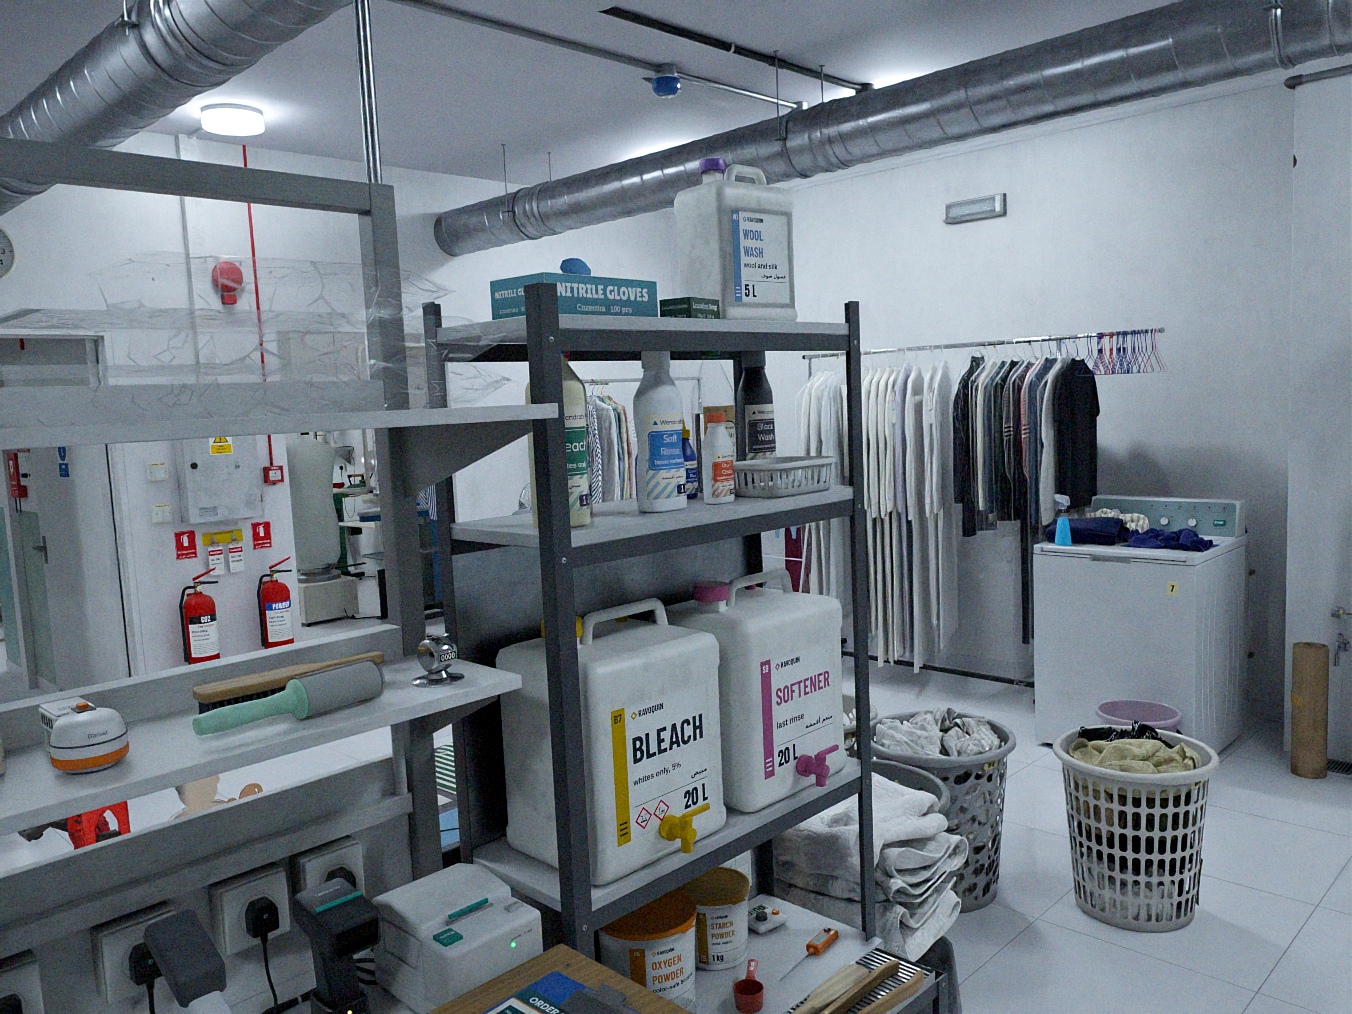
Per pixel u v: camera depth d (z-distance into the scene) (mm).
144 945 1242
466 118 4904
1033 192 5486
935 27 3955
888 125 3859
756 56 4122
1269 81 4658
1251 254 4797
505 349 1675
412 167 5846
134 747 1153
